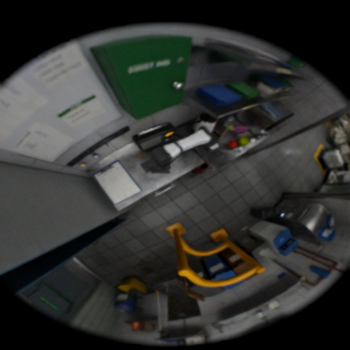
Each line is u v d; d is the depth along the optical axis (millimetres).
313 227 788
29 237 185
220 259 1327
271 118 586
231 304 658
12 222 162
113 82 207
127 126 548
